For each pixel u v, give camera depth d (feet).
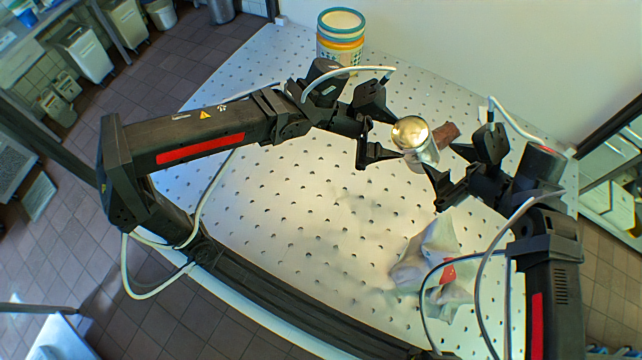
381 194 2.481
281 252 2.248
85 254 4.618
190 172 2.539
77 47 5.132
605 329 3.995
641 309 4.086
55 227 4.814
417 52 3.037
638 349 3.689
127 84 6.695
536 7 1.825
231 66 3.157
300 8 3.258
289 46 3.313
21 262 4.358
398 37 2.990
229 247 2.250
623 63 1.644
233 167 2.569
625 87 1.780
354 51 2.714
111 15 5.594
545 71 2.270
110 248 4.724
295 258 2.230
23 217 4.849
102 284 4.389
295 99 1.322
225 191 2.464
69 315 4.019
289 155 2.632
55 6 4.091
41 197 5.098
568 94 2.283
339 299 2.095
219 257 2.082
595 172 3.627
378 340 1.861
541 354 0.618
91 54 5.642
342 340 1.862
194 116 1.048
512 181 1.093
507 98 2.842
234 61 3.196
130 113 6.217
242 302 2.069
